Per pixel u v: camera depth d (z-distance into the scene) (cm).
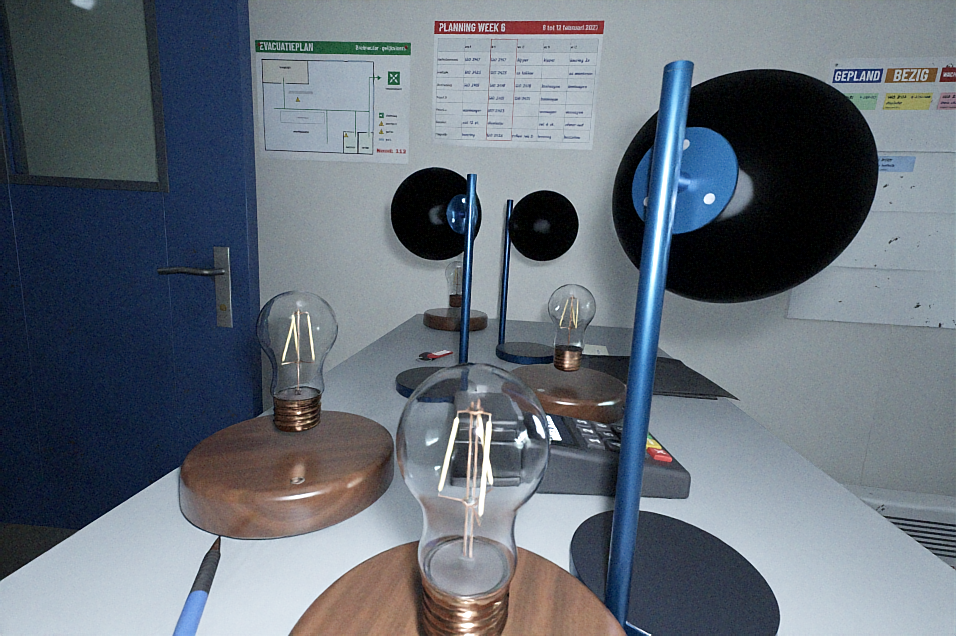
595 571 26.0
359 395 56.8
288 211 123.6
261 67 118.0
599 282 117.2
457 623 16.5
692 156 20.1
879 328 111.6
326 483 30.2
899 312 109.3
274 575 26.6
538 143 113.3
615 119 110.7
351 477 31.3
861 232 107.4
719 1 104.4
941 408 113.0
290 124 119.5
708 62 106.5
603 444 37.3
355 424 40.3
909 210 105.7
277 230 124.8
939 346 110.8
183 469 31.5
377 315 125.5
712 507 36.0
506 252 80.1
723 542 29.4
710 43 105.9
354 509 31.5
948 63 101.2
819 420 116.6
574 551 27.6
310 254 124.8
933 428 113.9
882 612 26.6
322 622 19.8
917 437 114.7
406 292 123.5
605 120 110.9
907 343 111.4
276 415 34.4
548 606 21.3
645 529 30.2
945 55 101.5
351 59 115.2
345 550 28.9
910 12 100.9
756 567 29.5
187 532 30.0
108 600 24.5
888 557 31.5
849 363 113.6
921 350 111.4
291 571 27.0
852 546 32.4
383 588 21.8
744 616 23.6
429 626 17.2
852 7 101.9
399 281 123.2
